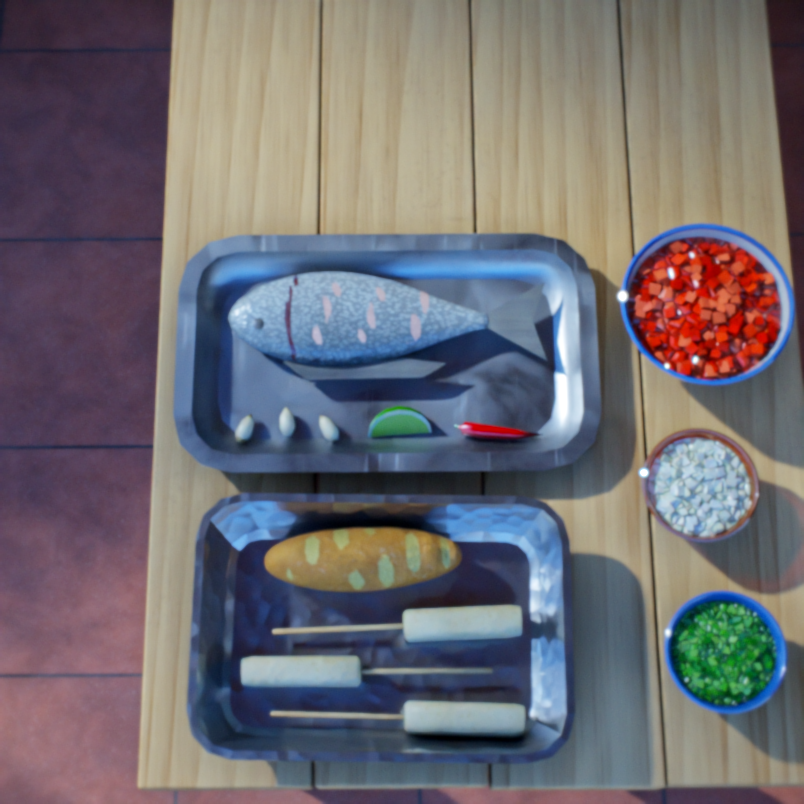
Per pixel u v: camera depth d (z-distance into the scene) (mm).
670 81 1298
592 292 1212
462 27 1316
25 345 2032
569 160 1274
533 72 1302
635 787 1111
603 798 1839
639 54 1307
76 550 1941
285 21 1320
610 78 1300
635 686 1133
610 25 1316
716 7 1322
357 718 1112
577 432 1174
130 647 1900
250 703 1129
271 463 1167
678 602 1153
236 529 1155
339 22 1318
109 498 1963
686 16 1319
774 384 1209
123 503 1961
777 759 1115
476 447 1185
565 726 1079
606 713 1126
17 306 2050
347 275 1213
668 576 1159
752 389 1208
